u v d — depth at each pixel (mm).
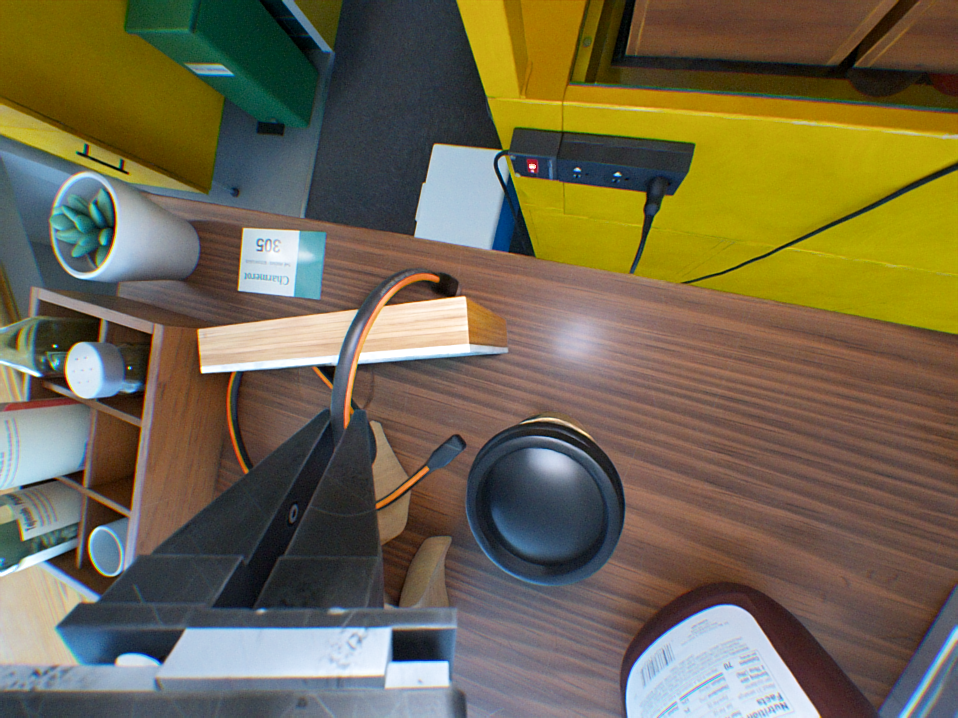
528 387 240
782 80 531
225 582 79
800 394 200
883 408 190
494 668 254
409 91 1357
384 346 154
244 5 1109
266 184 1547
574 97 355
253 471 115
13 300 661
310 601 77
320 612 71
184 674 60
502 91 361
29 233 959
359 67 1408
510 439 133
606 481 124
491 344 188
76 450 278
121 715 54
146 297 328
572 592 238
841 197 399
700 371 212
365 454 128
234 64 1132
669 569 221
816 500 200
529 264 236
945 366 182
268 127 1439
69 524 283
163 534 277
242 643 65
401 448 266
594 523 128
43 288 276
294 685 62
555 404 235
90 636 66
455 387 253
